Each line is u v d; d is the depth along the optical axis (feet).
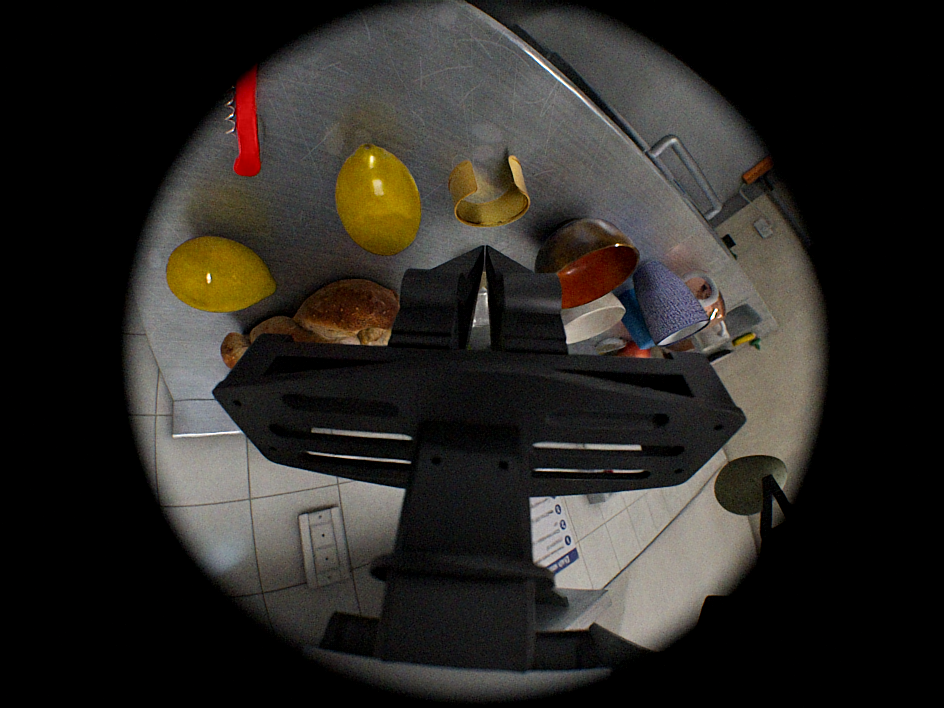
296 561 1.510
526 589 0.175
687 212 1.214
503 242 1.103
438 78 0.573
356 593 1.595
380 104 0.590
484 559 0.164
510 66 0.583
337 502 1.779
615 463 0.299
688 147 4.482
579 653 0.170
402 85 0.567
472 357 0.293
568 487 0.339
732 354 5.573
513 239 1.102
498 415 0.255
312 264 0.940
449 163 0.765
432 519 0.205
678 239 1.396
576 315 1.429
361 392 0.244
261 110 0.518
